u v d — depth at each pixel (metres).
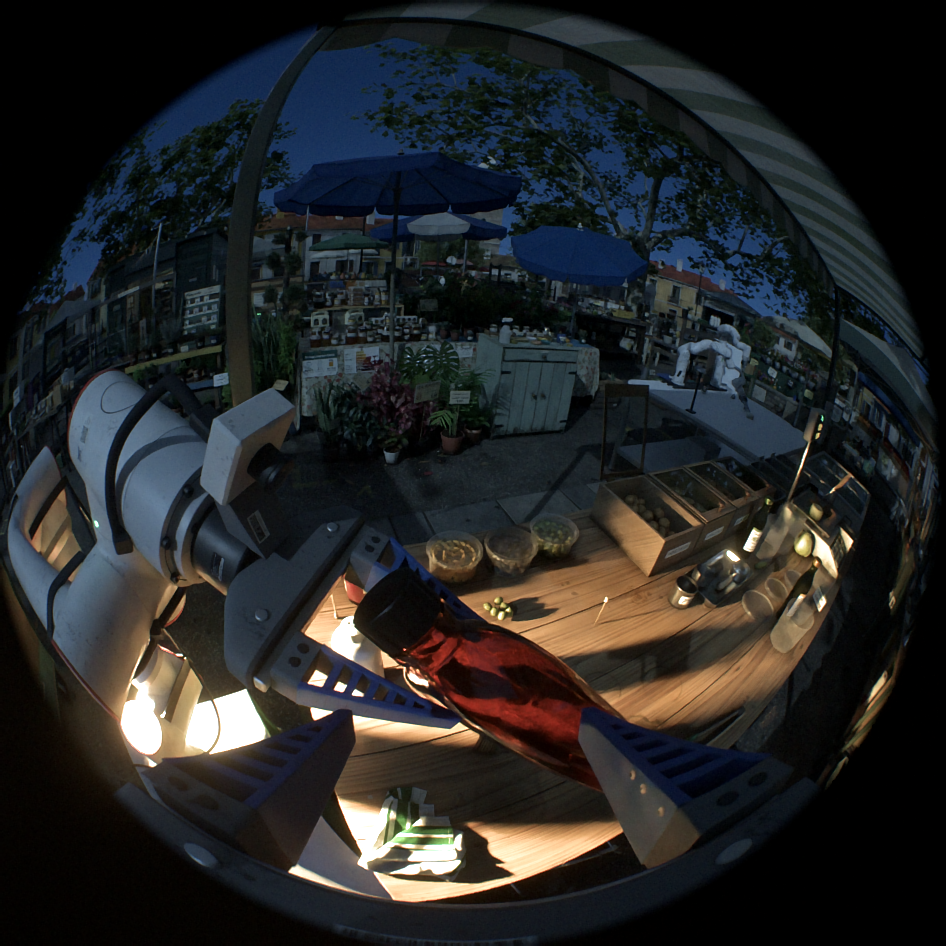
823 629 1.526
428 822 0.365
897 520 2.432
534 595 0.810
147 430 0.145
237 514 0.139
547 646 0.693
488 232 4.061
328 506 2.430
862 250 0.342
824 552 0.861
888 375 1.290
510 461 3.160
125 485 0.131
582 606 0.787
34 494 0.204
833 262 0.933
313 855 0.330
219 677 1.260
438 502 2.588
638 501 1.034
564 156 10.444
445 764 0.473
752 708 0.503
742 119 0.267
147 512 0.131
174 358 2.749
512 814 0.394
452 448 3.123
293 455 2.945
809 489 1.136
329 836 0.390
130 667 0.145
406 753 0.483
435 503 2.575
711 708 0.533
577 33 0.183
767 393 6.140
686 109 0.460
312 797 0.055
